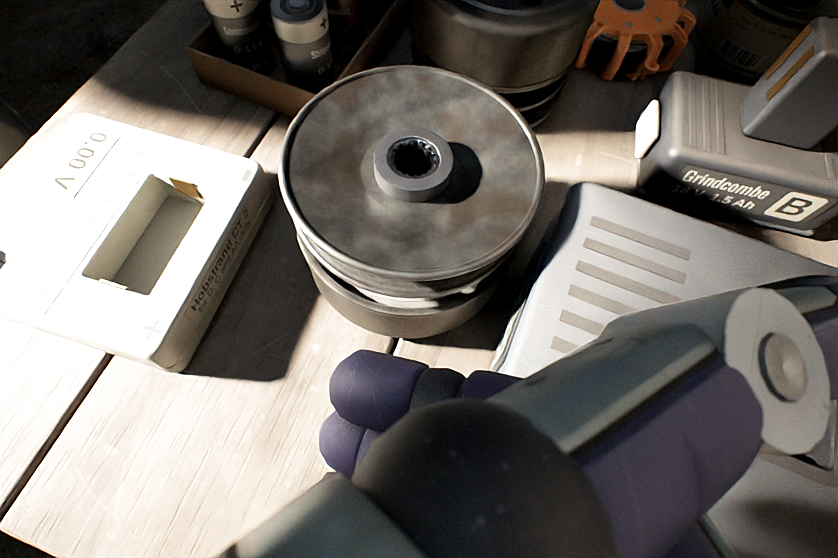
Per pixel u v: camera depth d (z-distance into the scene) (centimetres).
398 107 21.2
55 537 20.0
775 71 24.3
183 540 20.2
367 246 17.7
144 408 22.5
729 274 18.6
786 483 15.2
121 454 21.5
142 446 21.7
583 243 19.0
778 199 26.4
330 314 25.1
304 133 19.8
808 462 16.5
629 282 18.2
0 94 133.5
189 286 21.9
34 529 20.0
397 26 34.3
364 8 30.9
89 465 21.3
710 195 27.4
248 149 29.7
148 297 21.6
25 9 149.4
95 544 19.9
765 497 15.0
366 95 21.1
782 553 14.3
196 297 22.2
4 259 22.0
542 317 17.5
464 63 26.6
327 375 23.7
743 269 18.7
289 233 27.2
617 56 31.7
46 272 21.8
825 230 29.4
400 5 33.3
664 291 18.2
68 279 21.8
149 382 23.0
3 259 22.0
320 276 20.9
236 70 29.1
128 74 31.9
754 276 18.6
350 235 17.9
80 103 30.5
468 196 19.5
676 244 19.1
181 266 22.4
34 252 22.2
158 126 30.1
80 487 20.8
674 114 26.9
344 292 20.6
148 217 25.4
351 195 19.1
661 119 28.0
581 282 18.2
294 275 26.0
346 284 21.3
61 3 151.5
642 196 28.9
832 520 14.8
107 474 21.1
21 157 28.4
